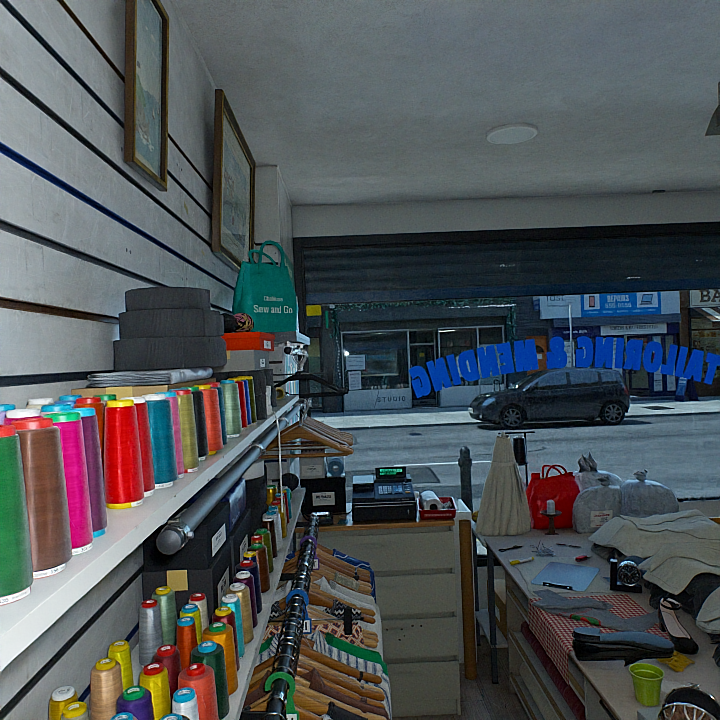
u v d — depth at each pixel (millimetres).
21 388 831
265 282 2321
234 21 1813
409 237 4045
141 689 826
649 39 2021
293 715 1256
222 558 1349
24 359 842
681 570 2376
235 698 1002
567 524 3624
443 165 3289
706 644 2114
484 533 3568
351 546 3157
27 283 858
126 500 651
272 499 2104
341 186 3613
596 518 3472
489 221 4060
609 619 2310
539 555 3094
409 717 3194
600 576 2772
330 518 3167
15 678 787
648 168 3502
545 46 2039
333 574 2251
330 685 1506
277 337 2190
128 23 1243
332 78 2208
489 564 3474
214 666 929
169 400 768
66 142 1000
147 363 1078
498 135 2823
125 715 768
